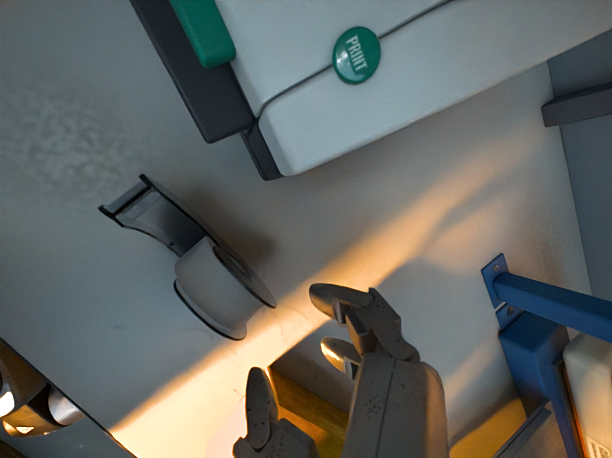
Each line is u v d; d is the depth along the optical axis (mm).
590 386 282
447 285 322
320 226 254
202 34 104
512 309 361
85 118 182
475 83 99
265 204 233
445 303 325
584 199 371
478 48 97
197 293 154
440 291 319
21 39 166
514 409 409
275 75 107
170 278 215
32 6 165
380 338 133
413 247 296
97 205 192
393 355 122
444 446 95
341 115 108
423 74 98
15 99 169
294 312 257
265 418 134
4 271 179
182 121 202
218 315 158
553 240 381
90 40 177
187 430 238
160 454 233
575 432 374
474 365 361
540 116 334
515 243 353
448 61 96
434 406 100
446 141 290
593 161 339
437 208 299
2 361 292
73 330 198
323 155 116
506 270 351
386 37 97
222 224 223
